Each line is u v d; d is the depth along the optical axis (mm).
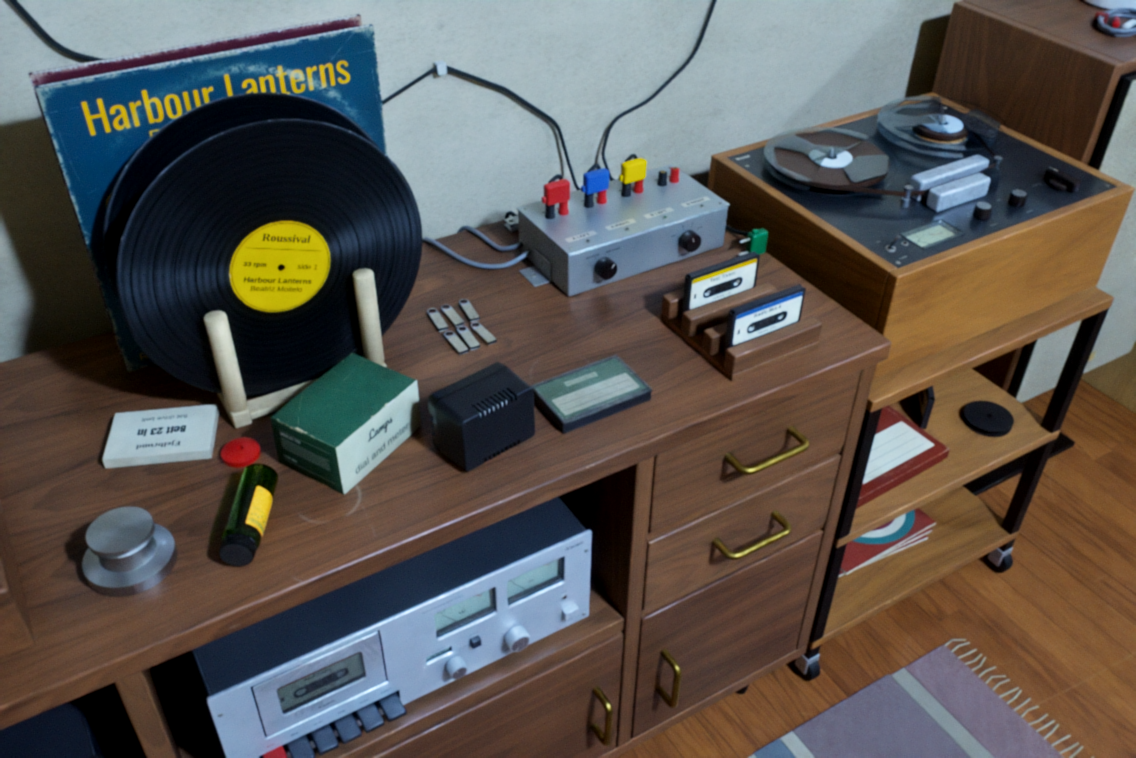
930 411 1608
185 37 1118
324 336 1090
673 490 1137
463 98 1335
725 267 1180
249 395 1082
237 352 1045
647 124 1519
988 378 1790
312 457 981
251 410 1069
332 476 981
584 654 1228
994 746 1564
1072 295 1458
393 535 949
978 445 1604
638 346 1178
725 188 1445
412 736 1140
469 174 1404
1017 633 1733
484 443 1003
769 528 1292
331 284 1059
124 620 872
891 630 1735
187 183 923
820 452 1256
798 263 1358
